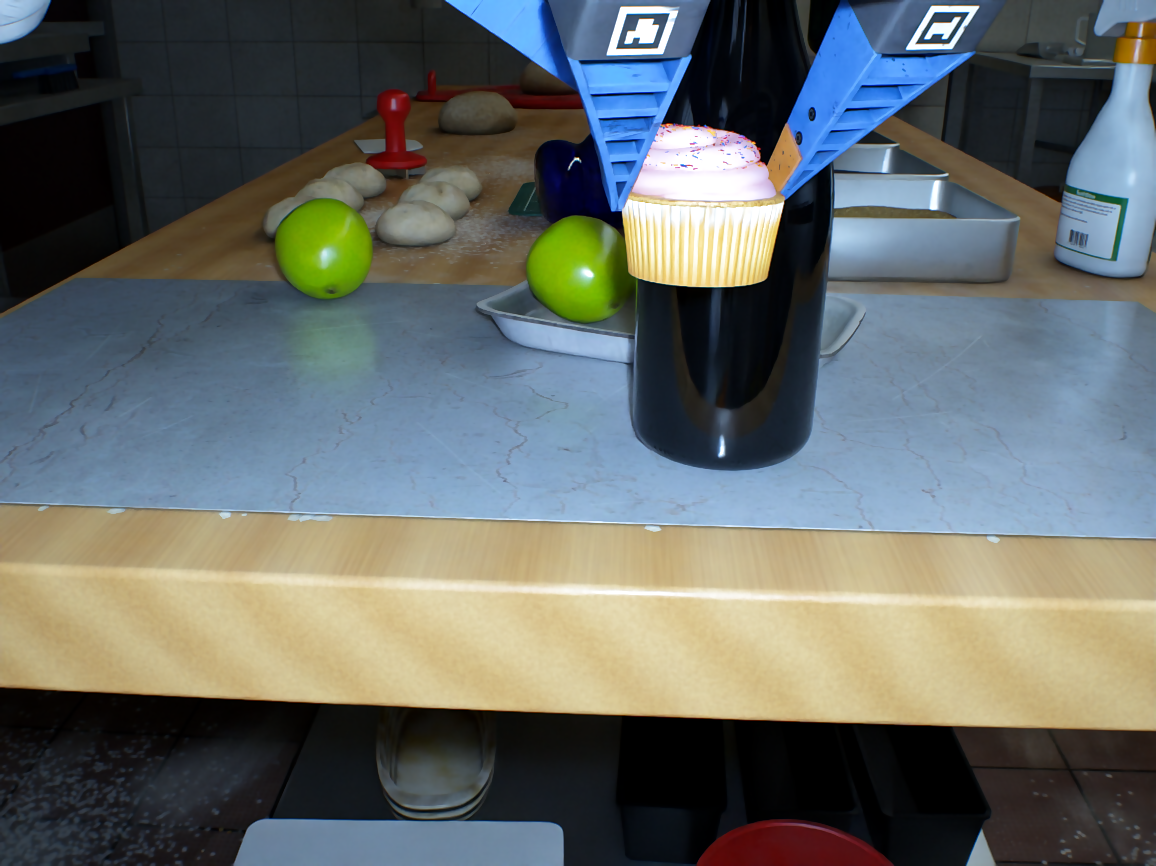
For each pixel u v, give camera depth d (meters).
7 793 1.580
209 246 0.923
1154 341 0.697
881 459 0.518
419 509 0.464
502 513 0.462
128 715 1.757
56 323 0.710
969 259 0.823
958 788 1.213
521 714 1.425
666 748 1.361
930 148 1.532
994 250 0.820
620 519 0.458
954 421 0.564
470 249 0.919
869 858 0.977
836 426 0.556
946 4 0.335
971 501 0.476
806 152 0.397
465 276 0.835
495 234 0.974
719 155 0.386
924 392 0.604
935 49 0.354
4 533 0.443
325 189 1.025
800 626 0.411
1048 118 4.065
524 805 1.266
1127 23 0.816
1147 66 0.814
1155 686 0.414
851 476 0.500
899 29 0.341
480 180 1.233
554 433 0.544
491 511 0.463
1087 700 0.417
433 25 4.047
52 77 2.599
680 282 0.396
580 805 1.267
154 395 0.588
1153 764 1.665
